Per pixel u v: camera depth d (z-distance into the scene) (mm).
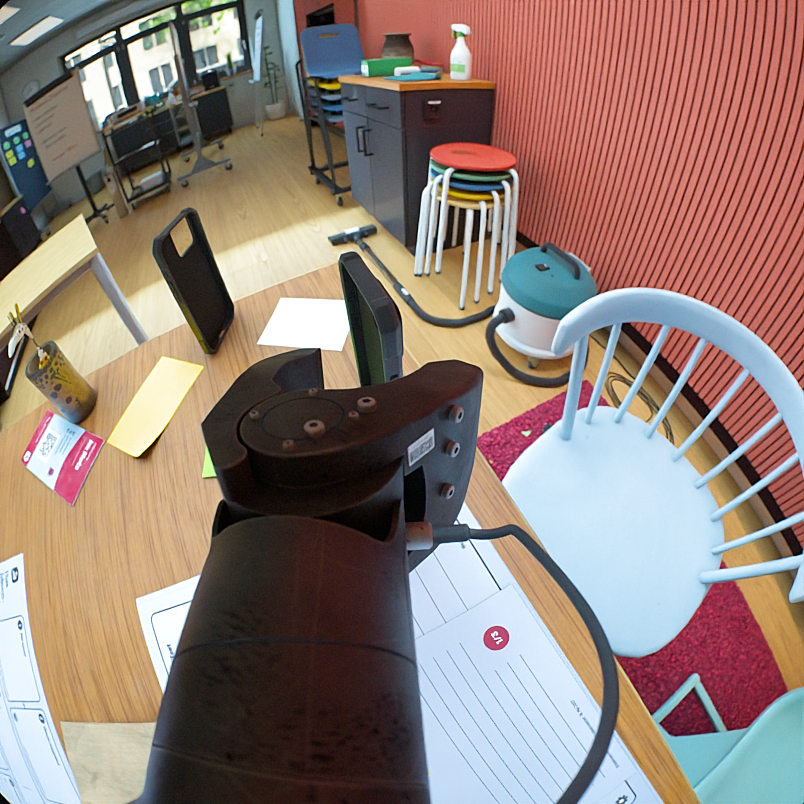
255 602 67
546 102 1000
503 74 1074
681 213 794
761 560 820
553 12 686
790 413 369
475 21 974
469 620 233
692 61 454
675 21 393
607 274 1193
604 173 977
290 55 3393
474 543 268
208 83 3297
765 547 843
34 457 305
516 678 205
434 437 133
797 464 659
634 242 1014
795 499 670
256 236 1973
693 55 437
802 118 277
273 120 4265
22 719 113
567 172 1119
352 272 208
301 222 2031
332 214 2068
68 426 332
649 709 623
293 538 85
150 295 1720
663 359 1101
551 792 143
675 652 708
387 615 78
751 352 420
